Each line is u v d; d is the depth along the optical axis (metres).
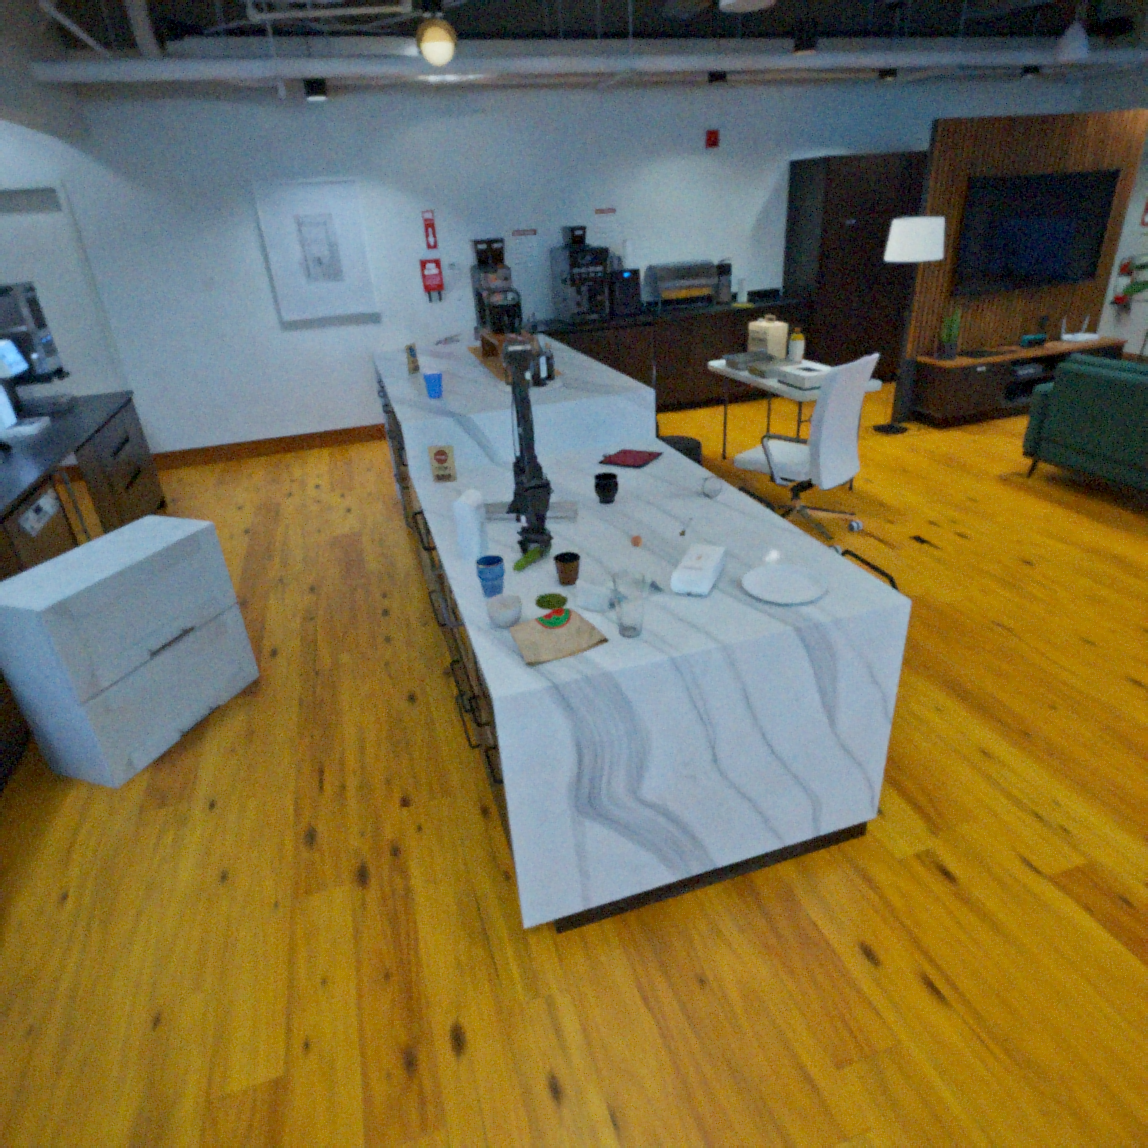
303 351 6.354
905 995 1.875
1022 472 5.139
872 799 2.247
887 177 6.694
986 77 7.212
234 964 2.064
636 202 6.689
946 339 5.901
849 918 2.081
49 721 2.691
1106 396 4.342
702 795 2.008
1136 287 6.354
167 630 2.877
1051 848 2.257
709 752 1.948
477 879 2.278
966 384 5.942
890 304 7.242
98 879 2.365
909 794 2.491
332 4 5.443
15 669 2.610
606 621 1.941
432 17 3.647
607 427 3.326
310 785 2.702
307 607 3.953
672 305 7.173
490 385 3.608
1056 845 2.266
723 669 1.843
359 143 5.859
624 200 6.651
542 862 1.926
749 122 6.704
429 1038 1.847
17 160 5.272
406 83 5.791
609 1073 1.748
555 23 5.920
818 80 6.738
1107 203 5.969
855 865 2.243
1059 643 3.241
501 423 3.168
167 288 5.864
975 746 2.683
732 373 5.161
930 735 2.750
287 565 4.454
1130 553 3.962
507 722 1.705
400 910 2.192
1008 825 2.347
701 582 1.998
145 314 5.891
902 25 6.754
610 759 1.851
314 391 6.513
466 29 5.756
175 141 5.501
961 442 5.805
